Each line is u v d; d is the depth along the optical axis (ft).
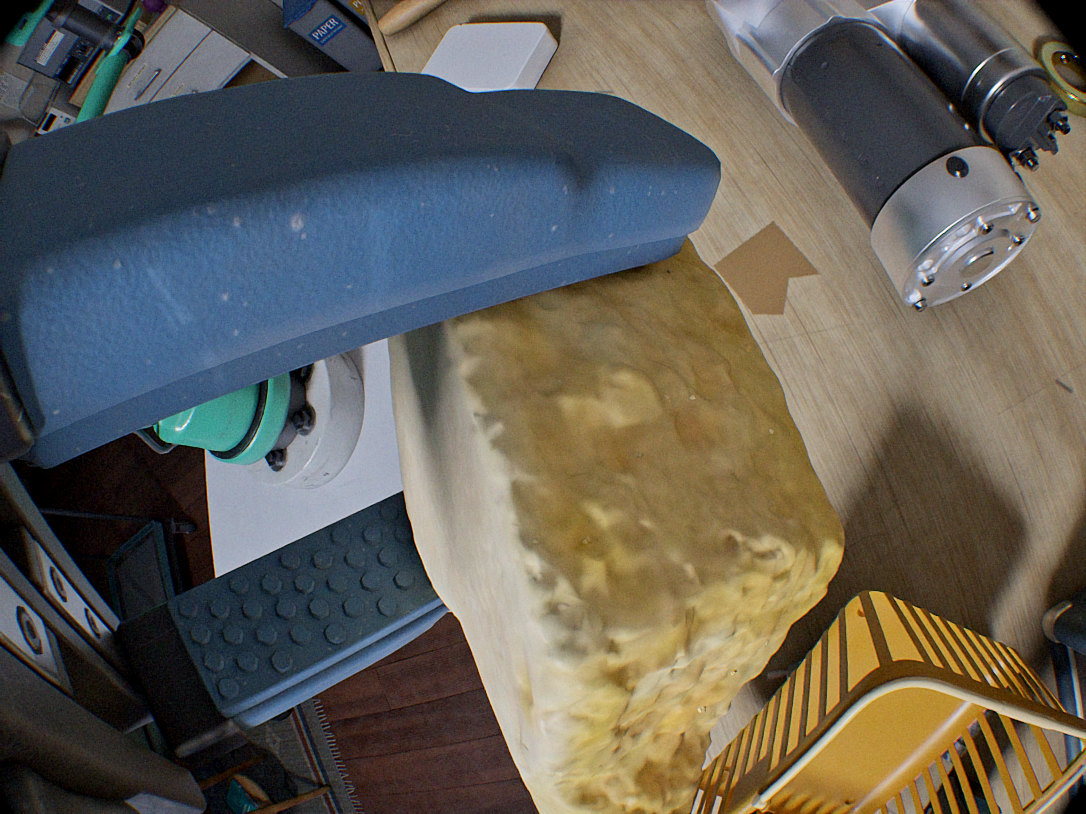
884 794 0.730
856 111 0.709
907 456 0.880
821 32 0.734
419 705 4.620
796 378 0.990
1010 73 0.564
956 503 0.825
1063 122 0.546
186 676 0.203
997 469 0.794
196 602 0.220
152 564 5.869
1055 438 0.741
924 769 0.677
